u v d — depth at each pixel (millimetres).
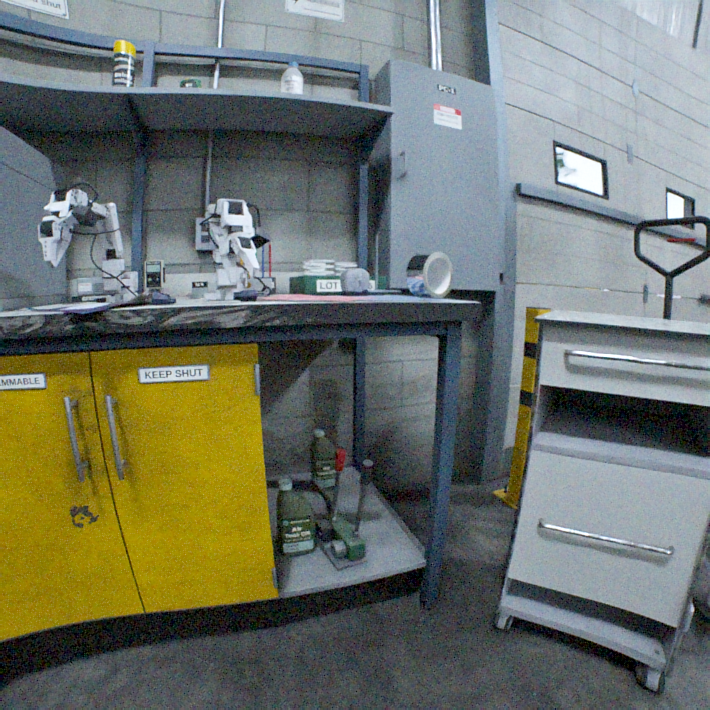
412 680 765
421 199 1420
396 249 1417
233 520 771
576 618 795
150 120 1077
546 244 1712
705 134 2227
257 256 1403
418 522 1490
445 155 1425
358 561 985
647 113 1960
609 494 709
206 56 1147
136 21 1084
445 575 1165
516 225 1634
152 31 1108
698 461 629
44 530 628
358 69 1339
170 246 1287
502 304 1654
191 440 718
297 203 1421
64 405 619
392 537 1109
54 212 636
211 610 966
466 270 1533
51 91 819
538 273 1718
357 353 1503
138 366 663
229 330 715
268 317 701
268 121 1210
